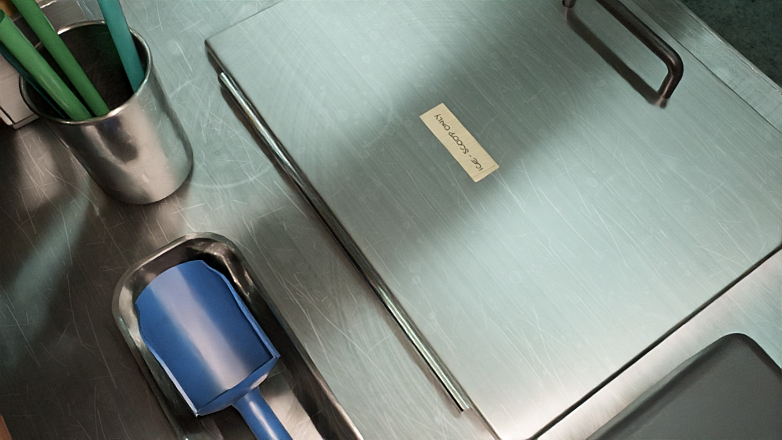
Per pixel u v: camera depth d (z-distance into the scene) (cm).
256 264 51.4
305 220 53.0
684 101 56.3
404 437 45.9
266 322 48.6
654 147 54.4
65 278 50.9
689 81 57.2
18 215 53.2
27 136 56.3
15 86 53.2
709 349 39.7
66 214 53.2
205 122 56.9
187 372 45.6
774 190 52.7
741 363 38.5
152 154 48.6
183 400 43.0
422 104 56.2
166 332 46.1
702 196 52.4
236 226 52.8
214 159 55.4
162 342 45.4
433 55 58.4
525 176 53.2
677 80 54.3
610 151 54.2
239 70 57.7
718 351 39.1
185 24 61.6
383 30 59.6
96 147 45.4
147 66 44.6
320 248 52.0
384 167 53.6
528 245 50.6
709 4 180.8
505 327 47.9
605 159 53.9
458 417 46.5
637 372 47.8
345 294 50.3
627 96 56.5
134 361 48.2
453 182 53.0
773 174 53.3
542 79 57.3
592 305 48.6
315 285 50.7
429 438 45.9
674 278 49.5
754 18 178.7
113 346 48.6
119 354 48.4
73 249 51.9
